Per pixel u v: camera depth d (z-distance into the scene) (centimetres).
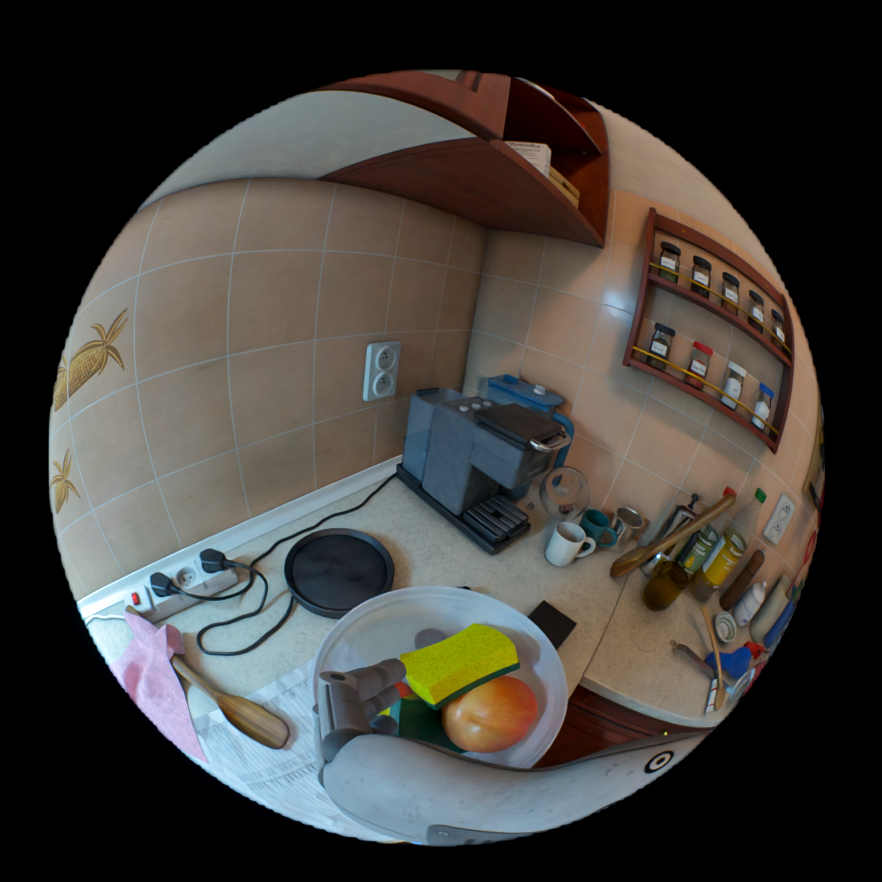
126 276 18.2
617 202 44.7
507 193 35.5
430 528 64.5
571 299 62.2
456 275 67.2
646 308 51.9
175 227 20.8
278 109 6.6
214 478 44.7
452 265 64.7
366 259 48.7
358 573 50.1
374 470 75.3
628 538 61.7
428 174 31.9
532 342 72.0
